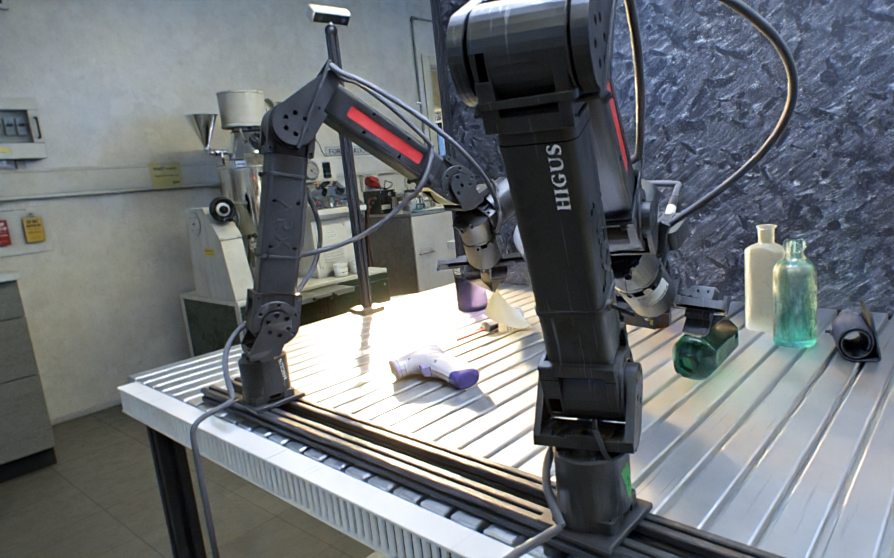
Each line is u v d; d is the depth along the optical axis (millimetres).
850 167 1041
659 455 616
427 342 935
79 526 2148
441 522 533
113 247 3357
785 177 1111
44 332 3122
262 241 766
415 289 4359
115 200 3355
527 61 325
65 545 2036
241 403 790
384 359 1019
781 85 1086
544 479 468
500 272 1025
